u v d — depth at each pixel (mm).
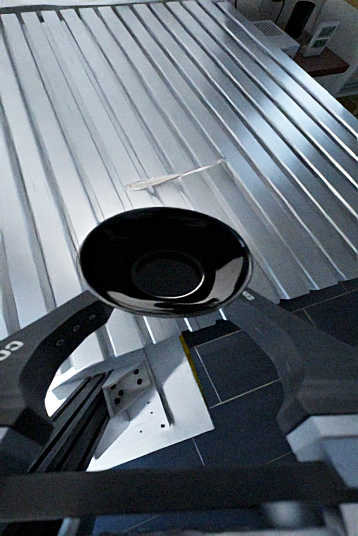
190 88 243
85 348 136
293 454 694
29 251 159
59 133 206
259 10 698
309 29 809
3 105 233
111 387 303
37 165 190
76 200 178
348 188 198
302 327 74
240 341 817
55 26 277
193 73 254
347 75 765
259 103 239
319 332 72
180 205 182
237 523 626
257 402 744
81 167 206
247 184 194
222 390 752
